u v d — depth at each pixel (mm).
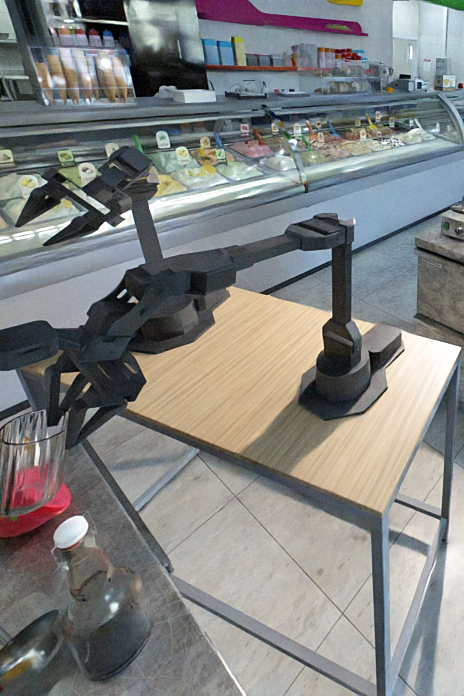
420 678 1087
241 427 844
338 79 6639
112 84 2169
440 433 1802
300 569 1299
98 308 495
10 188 2099
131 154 810
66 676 471
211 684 471
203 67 4367
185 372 976
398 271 3144
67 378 939
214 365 1003
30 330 445
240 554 1328
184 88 4261
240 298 1278
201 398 907
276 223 2588
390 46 7455
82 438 498
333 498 737
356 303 2705
